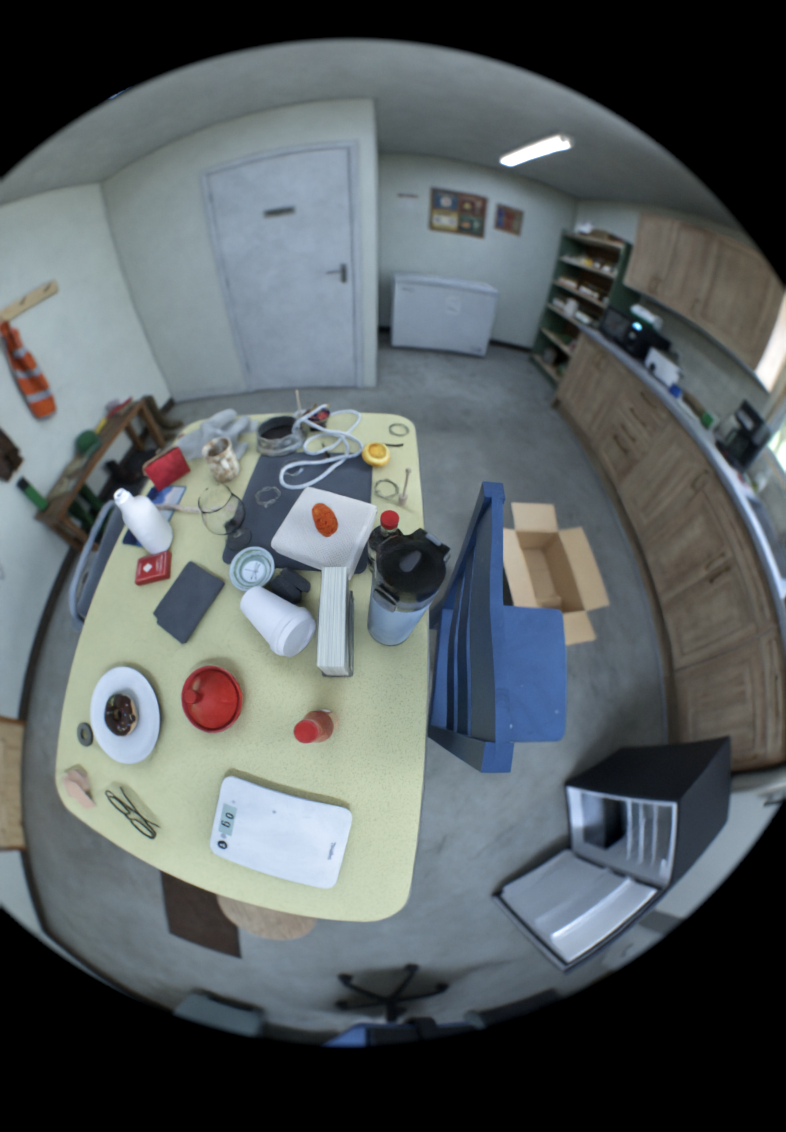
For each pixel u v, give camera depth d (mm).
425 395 2251
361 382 2272
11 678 835
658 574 1067
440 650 757
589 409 1664
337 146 629
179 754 379
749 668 331
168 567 573
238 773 370
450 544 1464
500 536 372
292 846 290
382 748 396
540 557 1383
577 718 936
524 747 913
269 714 429
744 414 407
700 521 762
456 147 806
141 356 1835
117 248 1014
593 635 946
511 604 1272
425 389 2310
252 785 347
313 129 498
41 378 874
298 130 497
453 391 2301
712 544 680
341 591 412
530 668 704
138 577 552
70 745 346
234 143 518
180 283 1449
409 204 1703
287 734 411
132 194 640
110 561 599
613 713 906
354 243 1280
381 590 293
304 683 458
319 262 1420
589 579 1089
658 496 1075
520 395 2325
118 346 1538
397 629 382
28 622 1057
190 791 343
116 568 587
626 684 967
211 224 1070
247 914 324
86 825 606
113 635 496
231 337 1928
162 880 534
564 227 1400
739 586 486
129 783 331
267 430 819
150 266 1256
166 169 557
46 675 1045
